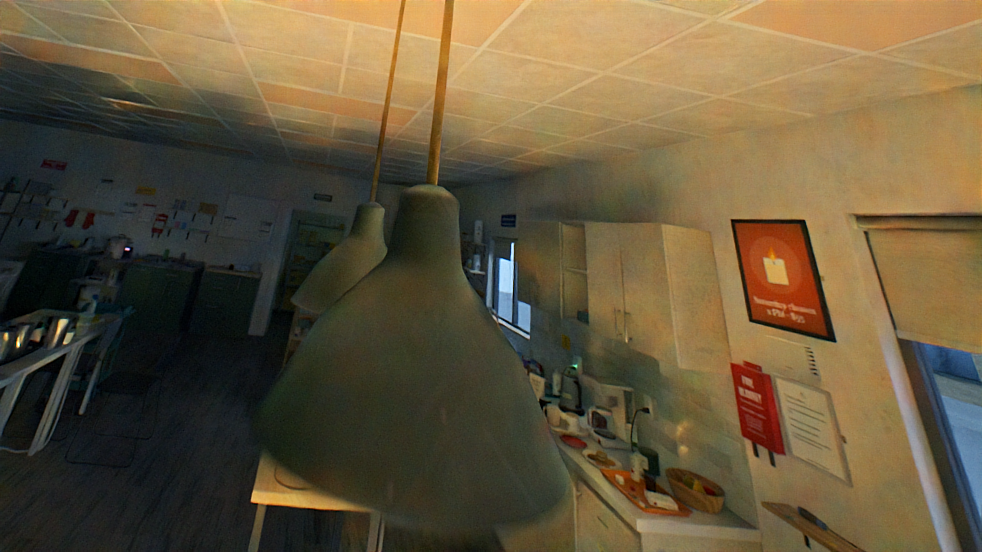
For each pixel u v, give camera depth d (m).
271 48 2.324
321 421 0.272
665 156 2.974
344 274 0.746
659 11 1.446
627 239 2.724
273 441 0.278
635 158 3.262
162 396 4.425
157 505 2.876
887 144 1.798
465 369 0.291
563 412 3.060
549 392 3.447
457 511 0.235
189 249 7.379
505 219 5.285
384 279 0.354
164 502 2.914
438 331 0.309
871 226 1.818
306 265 9.165
